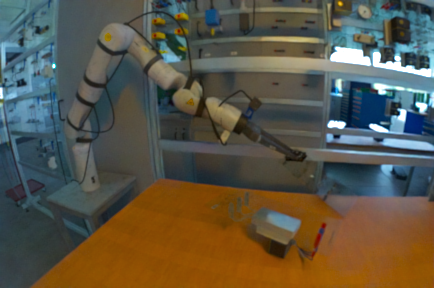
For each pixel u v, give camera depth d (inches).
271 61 26.01
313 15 36.58
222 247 18.16
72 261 14.38
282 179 49.55
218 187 30.03
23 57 41.61
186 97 22.51
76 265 14.05
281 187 50.21
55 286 11.21
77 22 32.15
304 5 36.41
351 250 15.65
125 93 33.26
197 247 18.16
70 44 34.14
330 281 12.86
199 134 52.30
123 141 36.31
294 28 38.77
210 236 19.74
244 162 51.08
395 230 16.64
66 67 36.09
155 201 26.15
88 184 30.25
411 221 17.22
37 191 80.63
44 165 115.86
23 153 142.80
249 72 44.56
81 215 25.58
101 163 40.00
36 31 35.05
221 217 22.92
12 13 133.92
